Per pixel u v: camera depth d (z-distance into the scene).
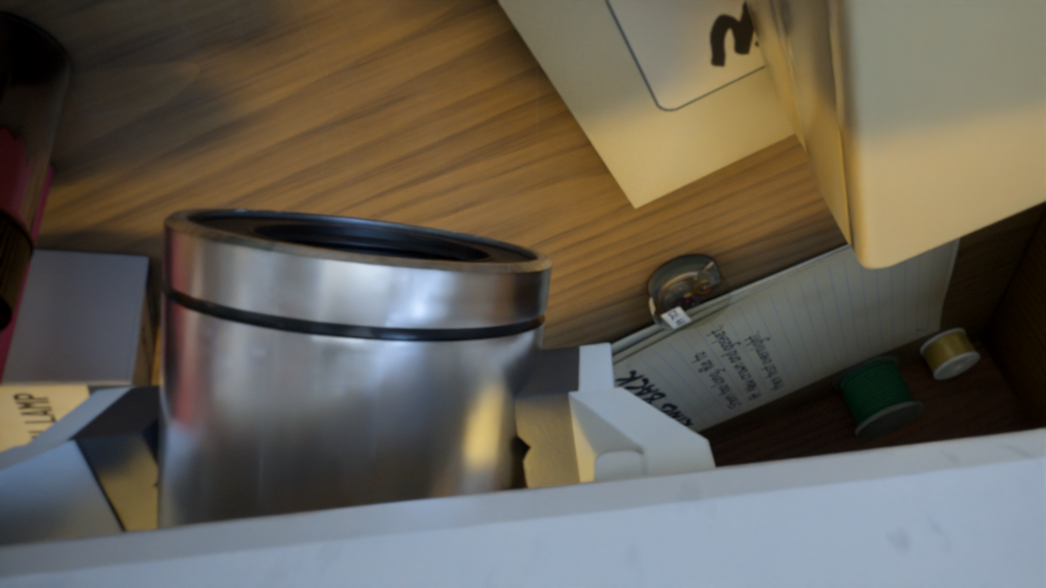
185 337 0.076
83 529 0.089
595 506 0.058
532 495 0.061
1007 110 0.124
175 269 0.076
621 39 0.171
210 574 0.052
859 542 0.053
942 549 0.052
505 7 0.155
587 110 0.187
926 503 0.056
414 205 0.216
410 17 0.164
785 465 0.063
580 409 0.091
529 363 0.096
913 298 0.386
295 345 0.073
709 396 0.417
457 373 0.082
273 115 0.174
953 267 0.376
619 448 0.084
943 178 0.137
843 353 0.424
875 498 0.057
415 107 0.186
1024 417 0.462
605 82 0.181
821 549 0.052
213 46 0.155
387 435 0.079
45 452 0.084
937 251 0.344
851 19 0.096
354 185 0.202
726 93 0.198
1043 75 0.119
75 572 0.053
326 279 0.072
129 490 0.091
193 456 0.078
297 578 0.051
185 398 0.077
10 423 0.176
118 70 0.153
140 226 0.190
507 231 0.240
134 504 0.092
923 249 0.161
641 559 0.052
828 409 0.492
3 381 0.164
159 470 0.084
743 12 0.175
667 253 0.281
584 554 0.053
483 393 0.086
